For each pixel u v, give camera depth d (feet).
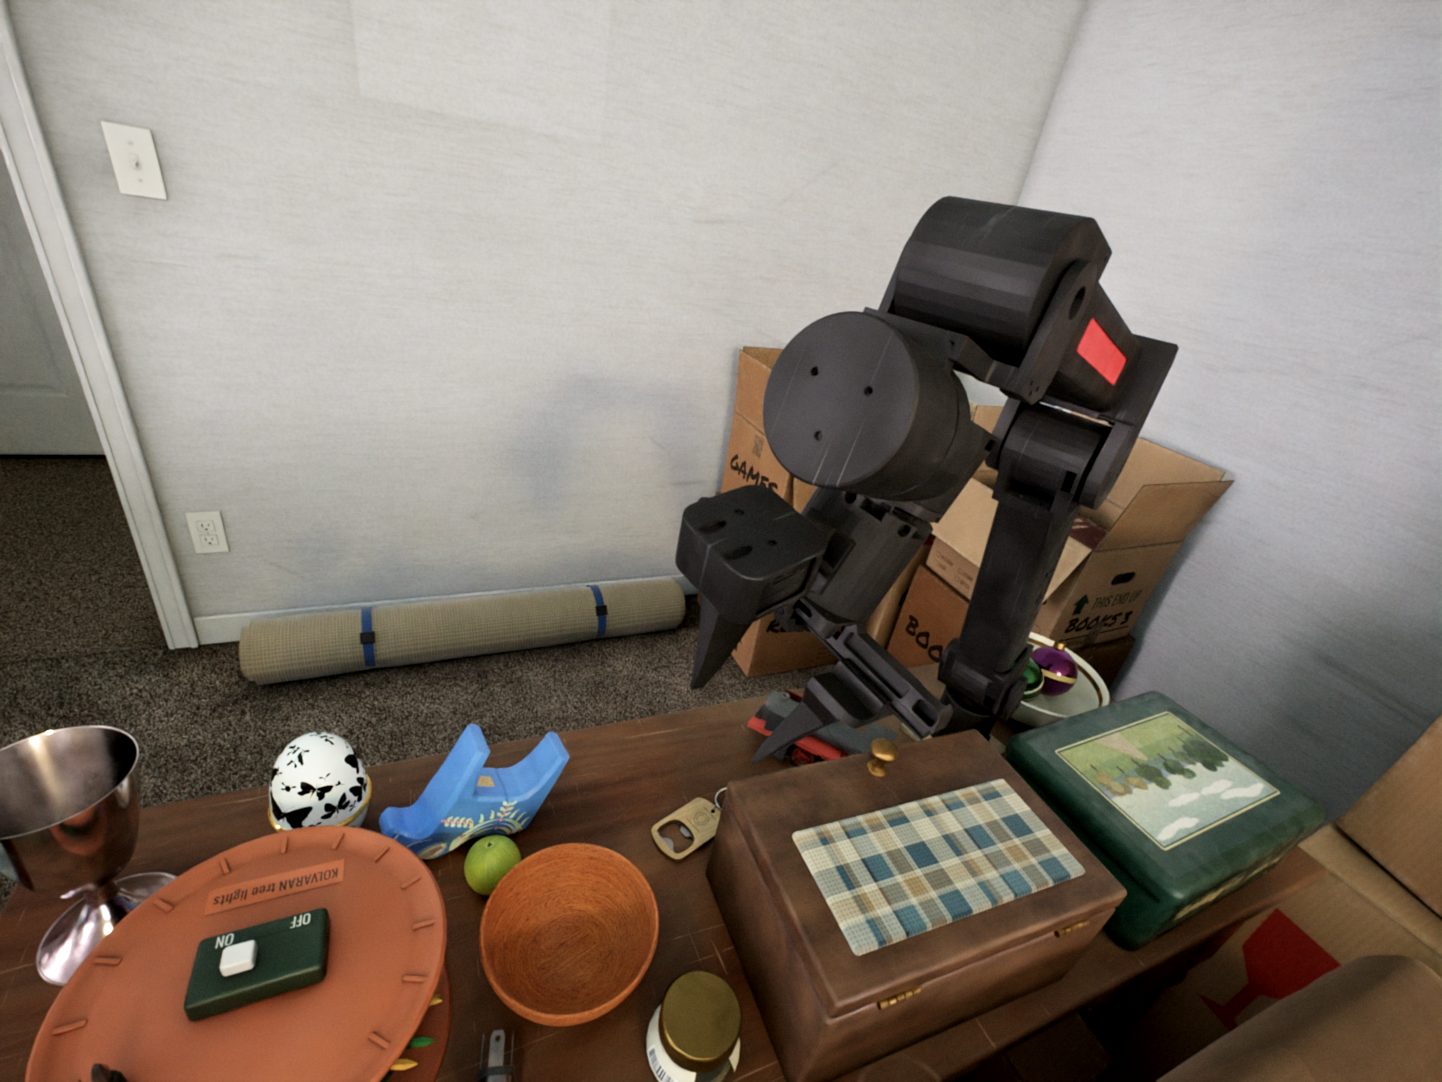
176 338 4.526
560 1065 1.345
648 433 6.347
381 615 5.612
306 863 1.334
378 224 4.647
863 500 0.939
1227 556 5.154
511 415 5.729
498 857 1.580
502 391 5.592
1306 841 2.492
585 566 6.839
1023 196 6.604
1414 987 1.606
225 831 1.663
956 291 0.857
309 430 5.147
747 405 5.993
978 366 0.829
